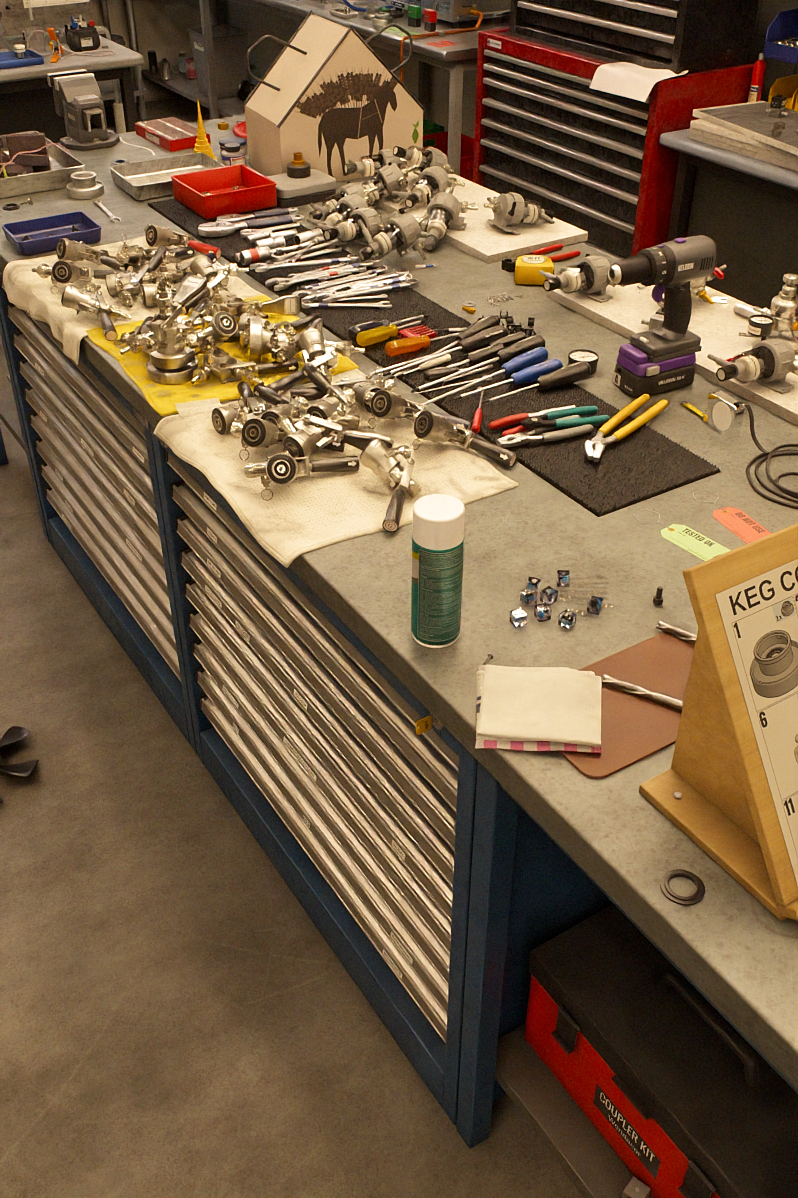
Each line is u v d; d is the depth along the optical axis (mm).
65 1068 1949
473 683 1351
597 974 1614
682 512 1657
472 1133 1805
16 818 2410
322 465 1721
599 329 2190
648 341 1927
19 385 2935
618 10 3855
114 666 2814
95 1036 1998
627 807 1191
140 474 2302
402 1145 1839
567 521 1638
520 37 4231
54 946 2150
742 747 1043
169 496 2126
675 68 3689
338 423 1780
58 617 2976
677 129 3760
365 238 2555
